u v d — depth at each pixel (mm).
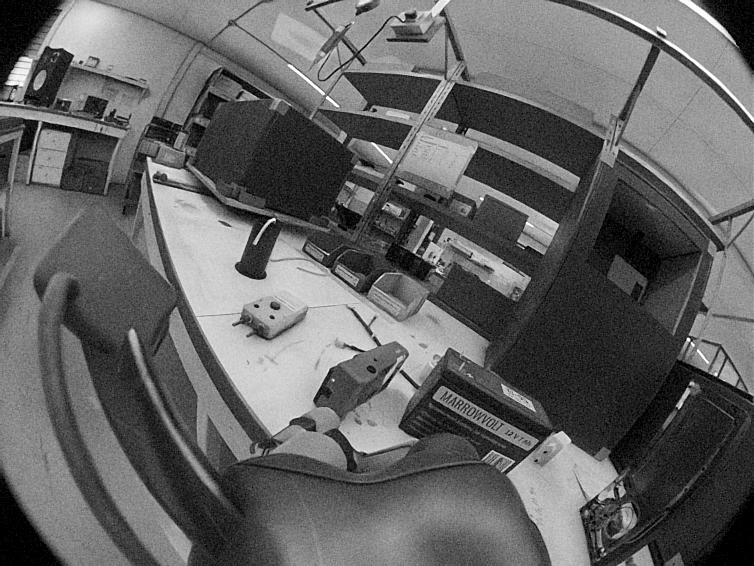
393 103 1472
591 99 773
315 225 853
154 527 222
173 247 303
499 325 873
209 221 493
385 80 1191
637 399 286
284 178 656
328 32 1291
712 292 800
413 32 450
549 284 406
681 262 307
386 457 61
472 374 233
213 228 470
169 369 787
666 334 264
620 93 568
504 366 441
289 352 268
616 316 334
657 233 357
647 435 265
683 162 504
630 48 290
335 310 445
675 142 471
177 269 267
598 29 335
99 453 264
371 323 462
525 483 210
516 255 868
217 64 2017
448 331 701
